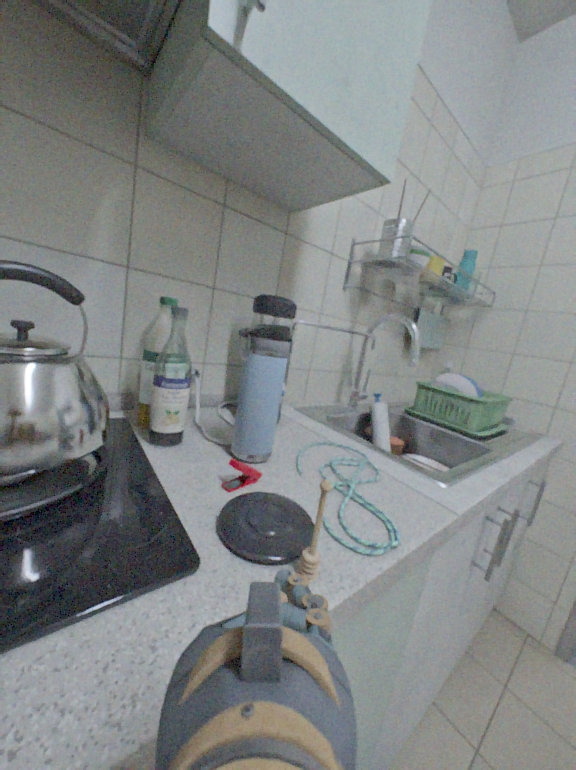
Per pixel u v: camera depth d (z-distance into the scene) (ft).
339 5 1.402
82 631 0.719
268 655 0.333
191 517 1.184
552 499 4.014
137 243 2.020
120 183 1.882
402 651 1.743
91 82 1.688
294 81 1.356
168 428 1.702
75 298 1.222
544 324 4.135
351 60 1.516
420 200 3.882
